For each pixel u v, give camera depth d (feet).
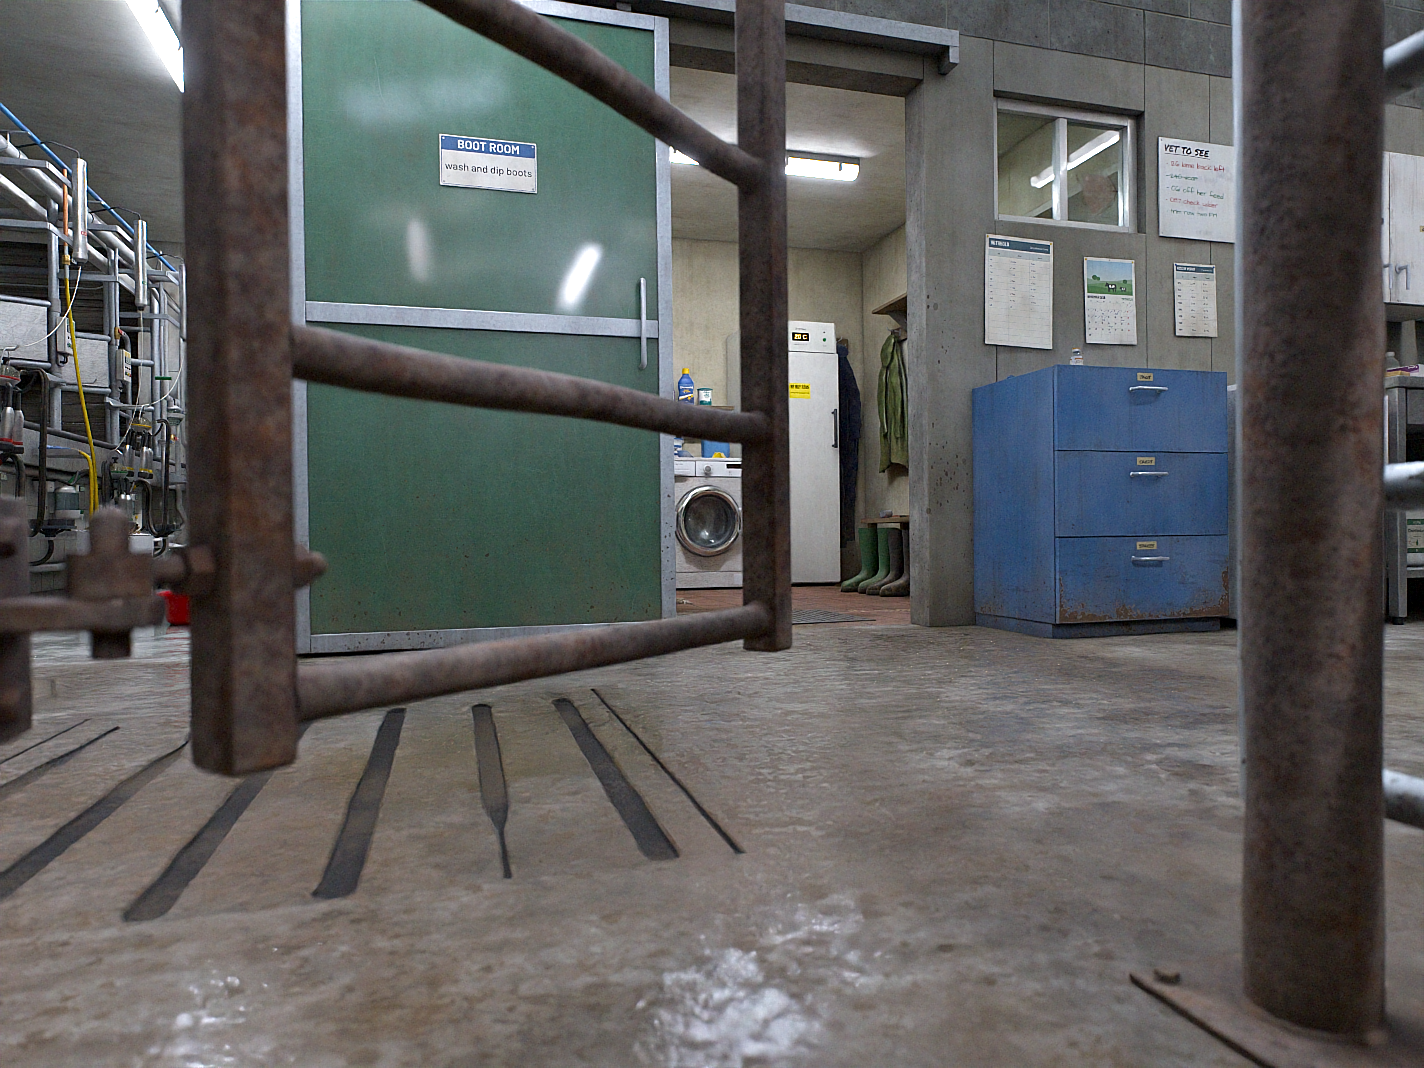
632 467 9.857
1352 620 2.021
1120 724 5.459
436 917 2.812
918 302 11.226
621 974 2.433
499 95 9.452
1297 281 2.055
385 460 9.147
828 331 19.718
